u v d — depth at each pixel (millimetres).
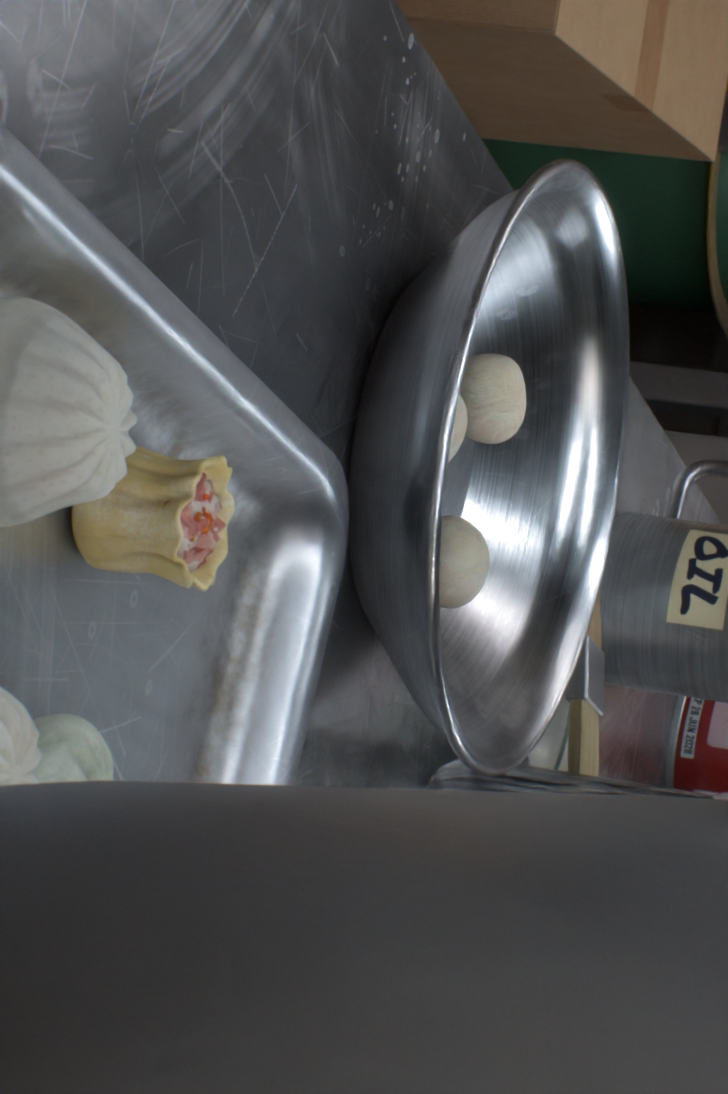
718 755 1493
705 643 1316
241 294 929
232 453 913
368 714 1085
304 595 964
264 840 55
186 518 828
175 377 854
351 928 51
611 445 1169
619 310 1151
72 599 843
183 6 863
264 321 948
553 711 1130
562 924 53
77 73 807
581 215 1108
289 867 53
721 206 3330
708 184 3328
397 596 1006
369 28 1001
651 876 60
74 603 844
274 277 952
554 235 1116
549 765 1251
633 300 3472
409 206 1058
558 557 1163
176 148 871
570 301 1144
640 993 51
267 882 52
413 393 997
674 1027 50
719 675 1321
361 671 1072
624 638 1327
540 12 2245
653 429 1399
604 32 2359
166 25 854
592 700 1219
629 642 1327
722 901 60
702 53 2638
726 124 3303
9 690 813
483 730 1093
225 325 920
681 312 3981
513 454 1156
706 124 2681
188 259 889
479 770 1055
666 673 1330
